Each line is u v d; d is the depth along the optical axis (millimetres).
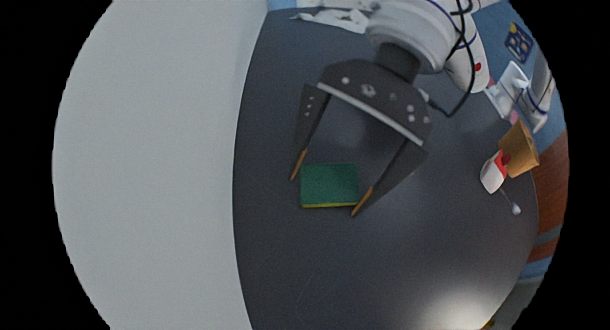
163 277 63
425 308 145
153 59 67
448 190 232
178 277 79
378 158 260
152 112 82
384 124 290
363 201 198
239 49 300
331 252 203
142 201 68
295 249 205
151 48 59
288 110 305
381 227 215
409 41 91
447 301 140
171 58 91
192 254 110
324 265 195
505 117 334
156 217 79
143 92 67
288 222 221
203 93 167
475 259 165
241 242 208
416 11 69
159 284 55
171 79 100
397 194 234
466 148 271
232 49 256
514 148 191
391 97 137
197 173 152
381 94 141
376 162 257
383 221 218
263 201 234
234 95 284
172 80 102
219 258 155
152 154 84
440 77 395
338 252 203
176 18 72
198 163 156
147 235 64
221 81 221
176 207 107
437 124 296
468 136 286
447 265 174
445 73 417
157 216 81
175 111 114
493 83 839
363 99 149
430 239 199
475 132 294
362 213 224
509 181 225
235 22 247
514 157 195
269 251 204
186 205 123
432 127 133
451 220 208
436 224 209
